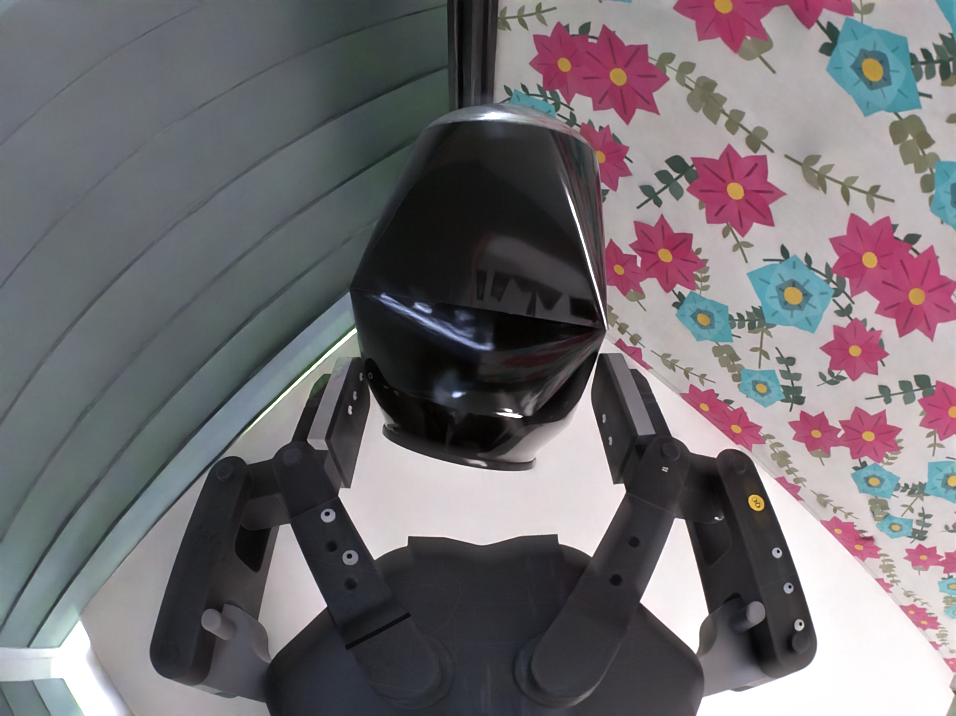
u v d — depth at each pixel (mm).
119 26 275
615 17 191
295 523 73
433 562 73
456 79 293
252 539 93
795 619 53
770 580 61
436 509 369
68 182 367
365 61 686
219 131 554
